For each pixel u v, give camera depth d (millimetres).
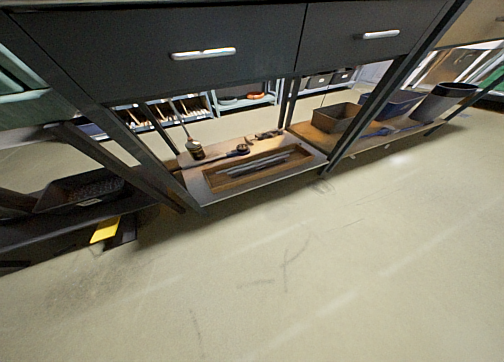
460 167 1002
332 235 728
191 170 883
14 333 541
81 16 175
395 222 757
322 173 999
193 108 1778
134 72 232
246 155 926
